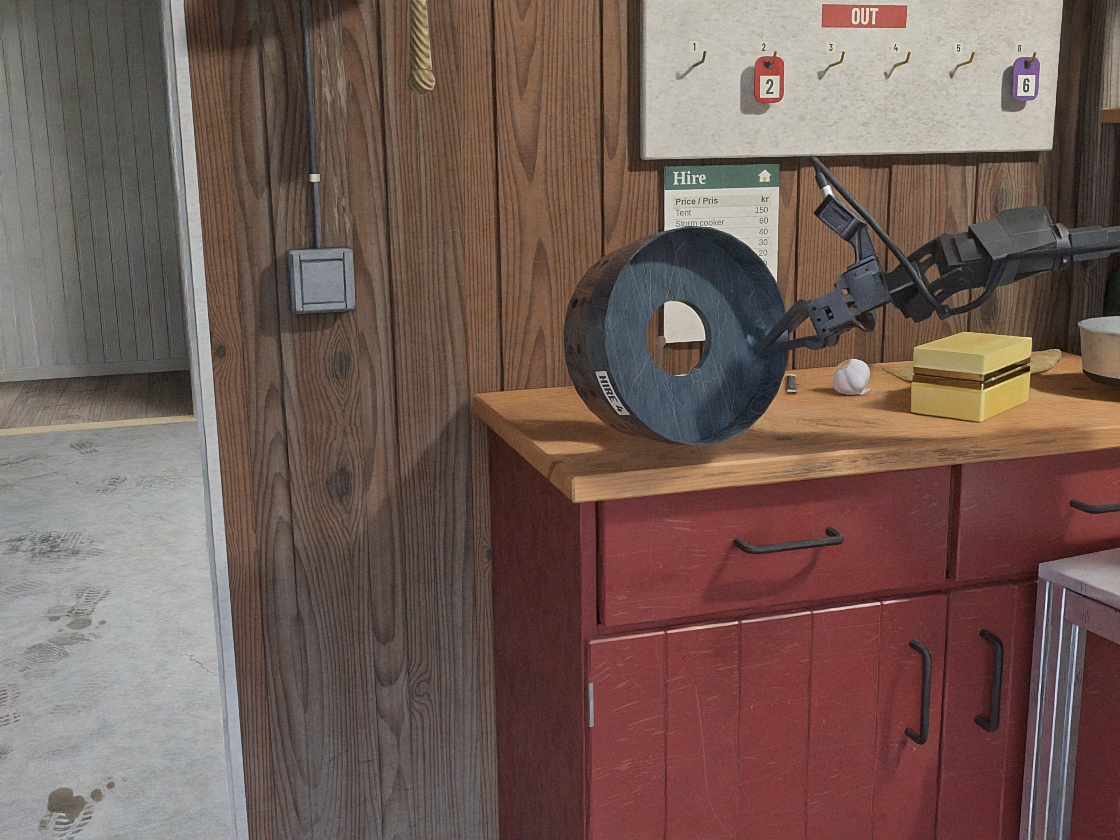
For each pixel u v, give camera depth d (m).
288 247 1.577
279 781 1.727
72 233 6.667
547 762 1.523
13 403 6.158
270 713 1.703
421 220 1.619
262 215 1.564
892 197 1.810
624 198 1.692
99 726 2.760
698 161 1.718
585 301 1.261
